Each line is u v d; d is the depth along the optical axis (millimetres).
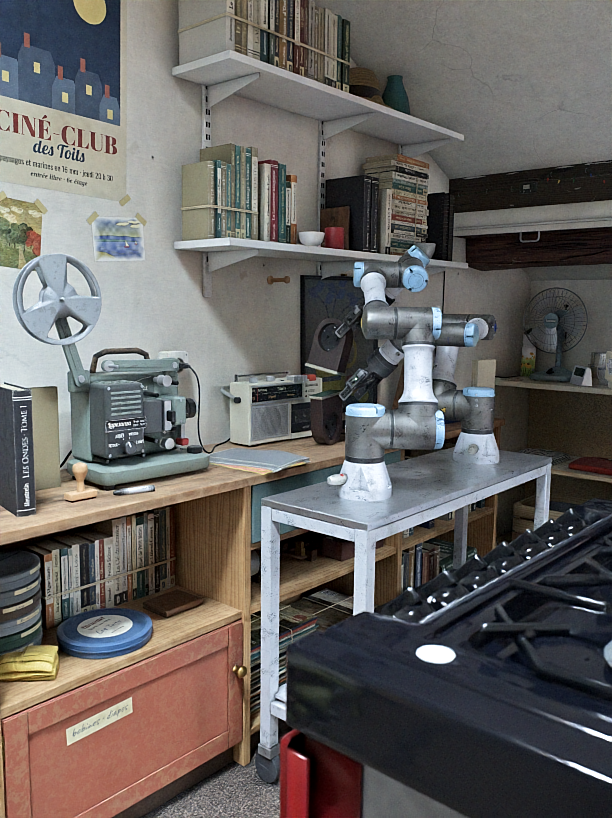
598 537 849
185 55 1851
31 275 1659
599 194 2557
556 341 3255
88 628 1573
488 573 730
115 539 1743
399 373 2798
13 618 1463
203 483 1623
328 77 2032
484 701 480
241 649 1749
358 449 1651
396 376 2785
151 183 1876
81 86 1705
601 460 3260
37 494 1511
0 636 1450
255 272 2180
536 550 815
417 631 583
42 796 1387
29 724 1347
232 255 1960
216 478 1672
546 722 456
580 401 3454
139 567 1803
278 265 2250
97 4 1715
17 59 1587
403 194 2454
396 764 497
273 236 2030
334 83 2054
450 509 1729
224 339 2114
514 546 841
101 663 1481
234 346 2146
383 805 536
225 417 2146
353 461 1662
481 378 2578
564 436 3520
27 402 1330
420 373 1663
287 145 2230
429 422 1645
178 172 1936
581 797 412
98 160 1756
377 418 1645
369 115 2206
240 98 2072
